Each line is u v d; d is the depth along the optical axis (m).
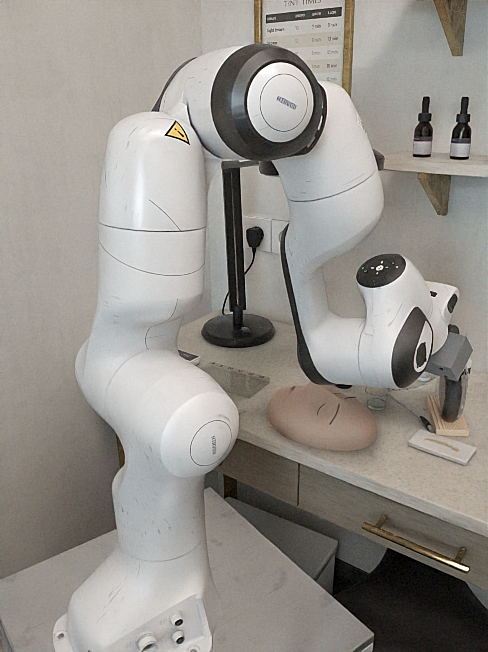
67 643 0.718
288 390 1.037
